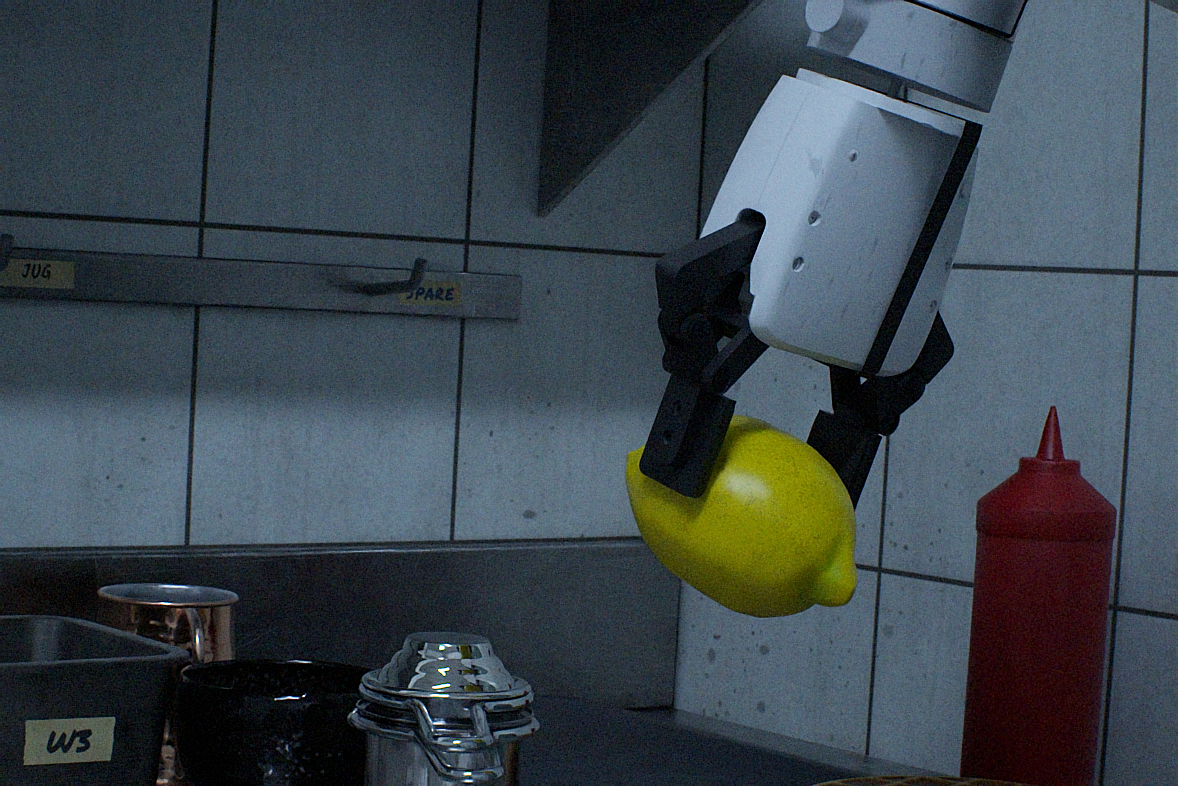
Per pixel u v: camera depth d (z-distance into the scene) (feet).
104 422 4.695
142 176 4.712
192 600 4.583
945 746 4.945
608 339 5.460
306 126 4.937
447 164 5.160
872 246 2.956
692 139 5.577
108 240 4.675
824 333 2.967
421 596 5.120
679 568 3.029
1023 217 4.806
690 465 2.948
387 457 5.113
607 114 5.112
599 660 5.431
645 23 5.016
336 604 4.989
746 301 2.986
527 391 5.329
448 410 5.202
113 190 4.674
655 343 5.546
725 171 5.532
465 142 5.185
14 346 4.564
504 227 5.263
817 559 2.960
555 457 5.388
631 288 5.492
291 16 4.897
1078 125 4.692
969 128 2.934
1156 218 4.533
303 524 4.994
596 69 5.144
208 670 4.202
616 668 5.463
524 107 5.276
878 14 2.892
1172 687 4.476
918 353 3.100
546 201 5.276
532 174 5.300
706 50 4.872
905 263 3.006
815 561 2.960
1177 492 4.481
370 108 5.031
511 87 5.251
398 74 5.068
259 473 4.921
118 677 3.769
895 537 5.078
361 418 5.066
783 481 2.961
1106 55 4.634
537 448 5.356
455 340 5.202
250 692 3.933
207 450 4.843
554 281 5.356
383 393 5.096
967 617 4.907
